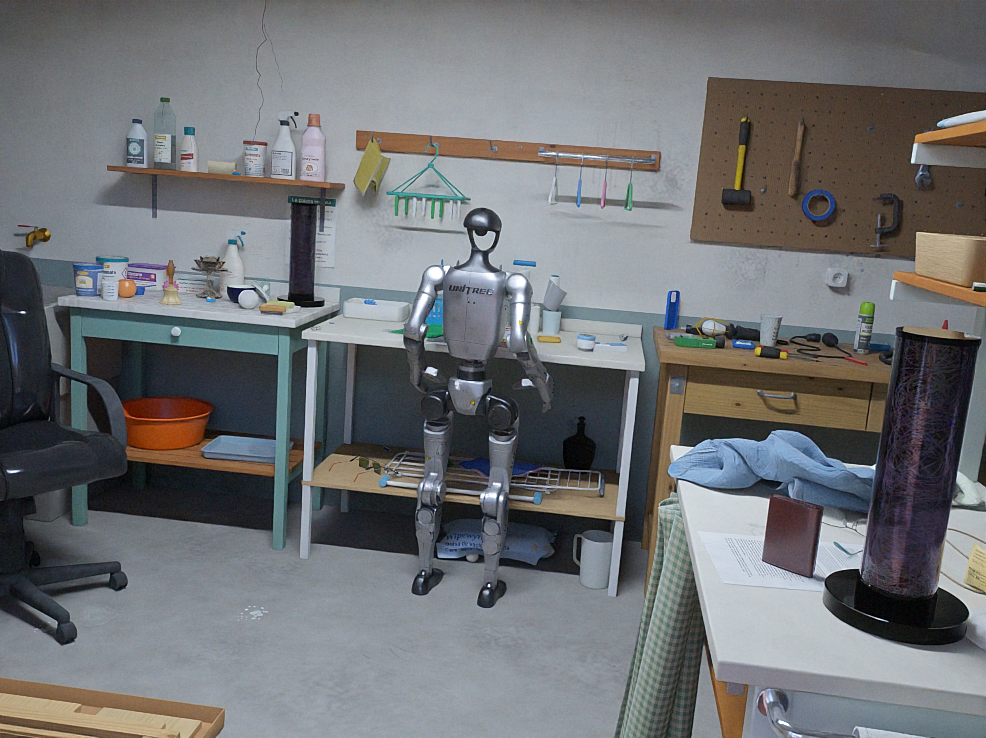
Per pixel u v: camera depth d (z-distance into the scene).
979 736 1.127
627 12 3.482
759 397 3.127
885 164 3.438
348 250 3.777
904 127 3.408
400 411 3.869
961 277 1.625
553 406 3.783
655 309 3.663
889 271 3.527
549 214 3.650
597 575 3.334
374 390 3.867
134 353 3.898
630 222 3.616
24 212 3.923
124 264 3.578
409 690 2.593
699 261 3.609
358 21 3.612
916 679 1.120
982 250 1.593
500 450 3.086
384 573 3.345
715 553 1.469
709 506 1.696
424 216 3.713
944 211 3.441
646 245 3.624
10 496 2.570
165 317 3.376
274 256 3.820
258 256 3.829
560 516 3.862
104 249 3.907
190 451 3.604
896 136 3.416
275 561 3.378
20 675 2.528
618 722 2.162
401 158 3.684
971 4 3.333
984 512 1.786
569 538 3.818
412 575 3.346
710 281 3.617
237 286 3.623
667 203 3.586
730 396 3.139
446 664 2.747
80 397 3.472
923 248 1.824
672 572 1.896
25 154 3.877
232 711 2.431
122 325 3.402
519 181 3.642
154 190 3.828
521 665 2.774
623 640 2.978
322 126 3.701
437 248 3.729
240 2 3.656
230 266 3.731
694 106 3.511
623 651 2.906
